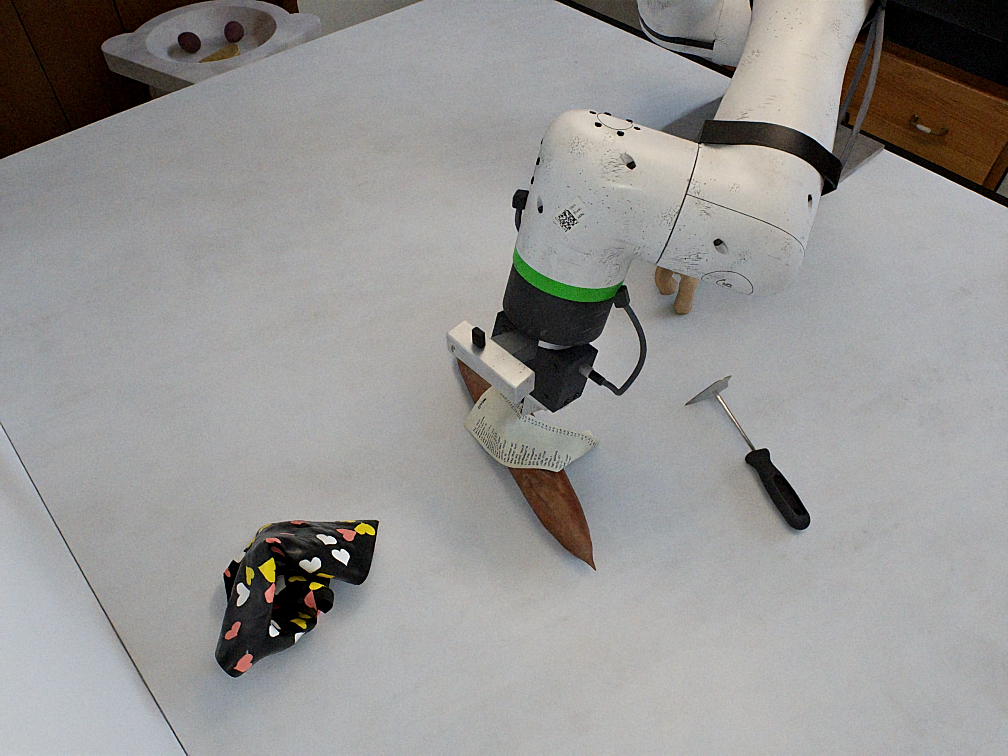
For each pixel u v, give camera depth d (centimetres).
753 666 65.5
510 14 153.6
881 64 172.4
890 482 78.3
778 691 64.1
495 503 76.6
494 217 108.0
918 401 85.6
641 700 63.7
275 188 112.7
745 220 55.5
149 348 90.8
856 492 77.5
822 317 94.7
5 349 90.6
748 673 65.1
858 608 69.1
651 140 56.9
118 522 74.8
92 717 41.7
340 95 131.3
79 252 102.9
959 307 96.1
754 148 56.5
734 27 102.9
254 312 94.9
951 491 77.5
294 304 95.9
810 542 73.6
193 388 86.6
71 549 72.8
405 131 123.3
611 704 63.4
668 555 72.7
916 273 100.5
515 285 65.6
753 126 56.9
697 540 73.8
